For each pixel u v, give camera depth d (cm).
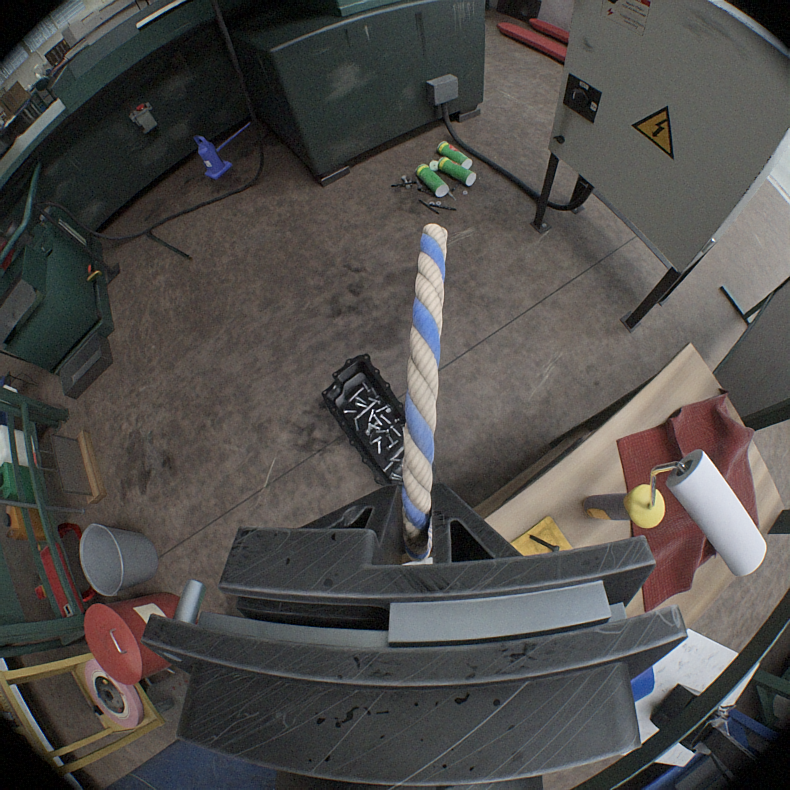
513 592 6.2
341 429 135.0
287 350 145.8
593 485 44.6
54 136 110.4
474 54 132.5
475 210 155.1
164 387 148.5
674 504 41.7
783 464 107.8
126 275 171.8
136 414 146.8
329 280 152.5
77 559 130.6
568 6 174.1
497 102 177.8
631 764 20.6
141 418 145.9
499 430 128.9
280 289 154.1
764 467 40.8
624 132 75.8
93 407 151.3
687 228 78.2
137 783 26.2
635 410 46.4
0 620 59.1
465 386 134.4
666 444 43.6
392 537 10.1
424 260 11.4
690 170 65.2
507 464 125.5
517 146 165.2
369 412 134.9
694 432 44.1
